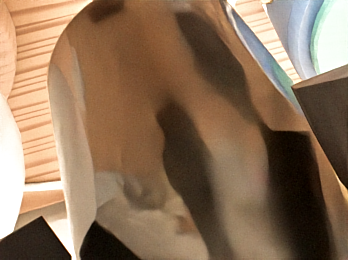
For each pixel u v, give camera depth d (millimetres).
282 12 256
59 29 280
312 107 84
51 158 333
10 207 198
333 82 65
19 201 208
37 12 271
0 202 190
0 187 189
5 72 255
